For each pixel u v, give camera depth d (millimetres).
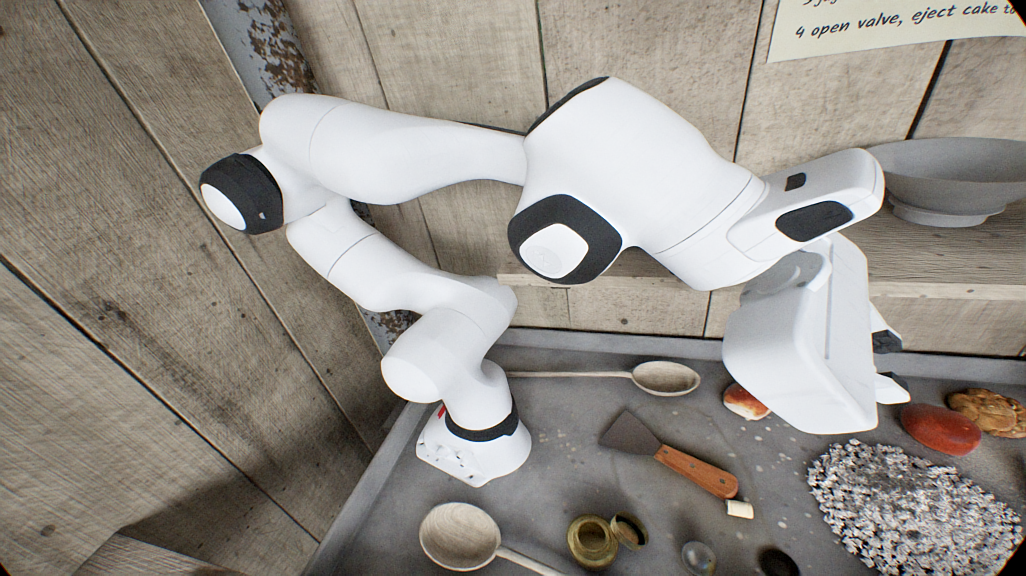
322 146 383
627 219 272
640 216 264
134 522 660
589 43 604
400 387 501
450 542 631
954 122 554
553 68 638
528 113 693
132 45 636
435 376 498
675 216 253
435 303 589
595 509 647
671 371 867
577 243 292
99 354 608
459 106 716
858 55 536
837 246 319
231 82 787
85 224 589
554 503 665
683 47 578
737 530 594
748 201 243
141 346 659
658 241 270
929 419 657
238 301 815
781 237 234
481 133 416
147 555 594
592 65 622
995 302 689
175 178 698
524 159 415
